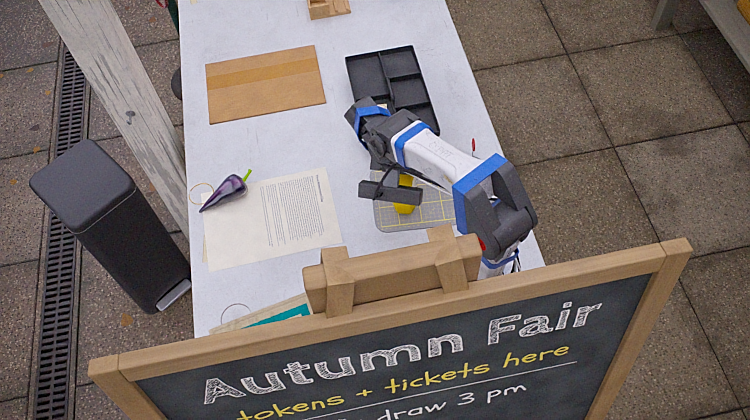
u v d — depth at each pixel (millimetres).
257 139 1566
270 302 1339
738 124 2442
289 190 1483
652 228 2223
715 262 2144
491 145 1525
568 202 2293
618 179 2334
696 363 1969
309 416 698
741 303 2064
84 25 1246
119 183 1699
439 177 986
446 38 1717
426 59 1680
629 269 573
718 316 2045
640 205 2273
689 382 1940
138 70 1432
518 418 829
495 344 651
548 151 2414
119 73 1366
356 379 651
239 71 1682
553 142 2434
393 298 560
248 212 1456
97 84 1379
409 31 1737
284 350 578
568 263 570
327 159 1525
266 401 650
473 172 923
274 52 1713
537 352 686
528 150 2420
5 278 2235
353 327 557
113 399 573
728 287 2095
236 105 1621
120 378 547
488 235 917
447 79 1640
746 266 2131
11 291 2207
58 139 2558
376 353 616
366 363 628
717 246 2175
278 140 1562
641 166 2360
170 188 1738
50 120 2610
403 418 754
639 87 2558
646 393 1929
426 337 611
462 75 1645
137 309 2151
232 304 1340
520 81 2602
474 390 731
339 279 519
